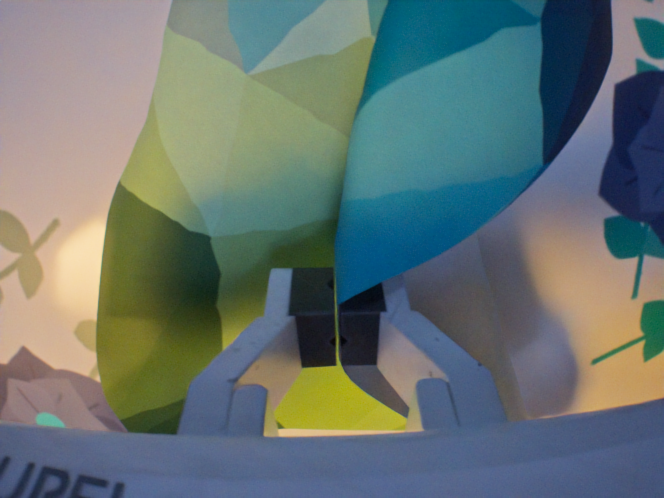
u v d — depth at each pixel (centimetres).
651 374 18.2
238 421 6.0
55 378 17.9
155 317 11.6
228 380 6.6
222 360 7.0
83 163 14.8
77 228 15.6
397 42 7.2
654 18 13.1
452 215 8.4
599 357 17.8
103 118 14.3
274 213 11.2
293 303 8.3
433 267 11.7
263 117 10.5
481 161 8.2
